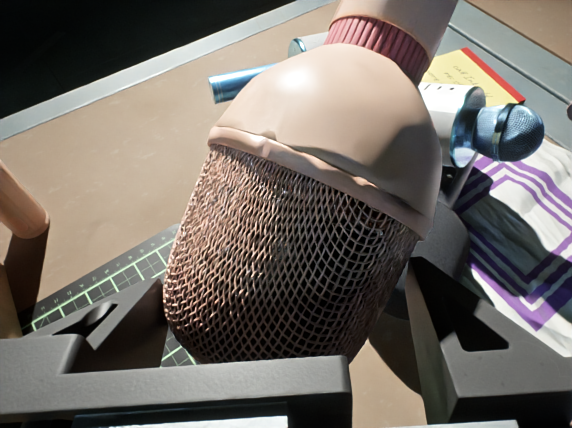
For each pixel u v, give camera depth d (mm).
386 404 351
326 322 110
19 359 82
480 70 586
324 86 110
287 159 104
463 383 95
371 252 116
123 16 2104
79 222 435
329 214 105
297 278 106
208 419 72
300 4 674
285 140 105
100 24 2060
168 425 72
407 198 110
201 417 73
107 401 74
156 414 74
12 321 354
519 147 365
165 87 553
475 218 457
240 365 77
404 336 383
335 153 104
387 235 112
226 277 112
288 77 115
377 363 369
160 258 413
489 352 100
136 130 509
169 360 361
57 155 482
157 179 469
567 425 104
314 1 680
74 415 75
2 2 2127
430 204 120
